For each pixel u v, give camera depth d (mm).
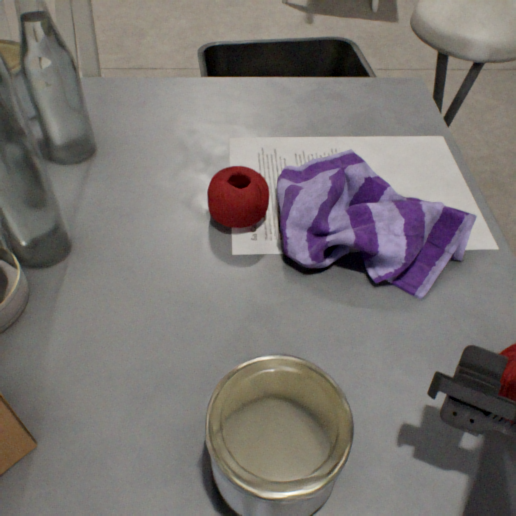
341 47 1217
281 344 471
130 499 378
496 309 506
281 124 707
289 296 508
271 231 567
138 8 2665
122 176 622
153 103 731
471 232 577
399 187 625
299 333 480
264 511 342
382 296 512
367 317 494
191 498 380
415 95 770
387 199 555
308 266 517
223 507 376
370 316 495
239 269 530
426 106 750
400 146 682
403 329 487
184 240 554
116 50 2357
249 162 648
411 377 453
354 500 383
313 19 2647
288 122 711
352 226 544
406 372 456
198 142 673
